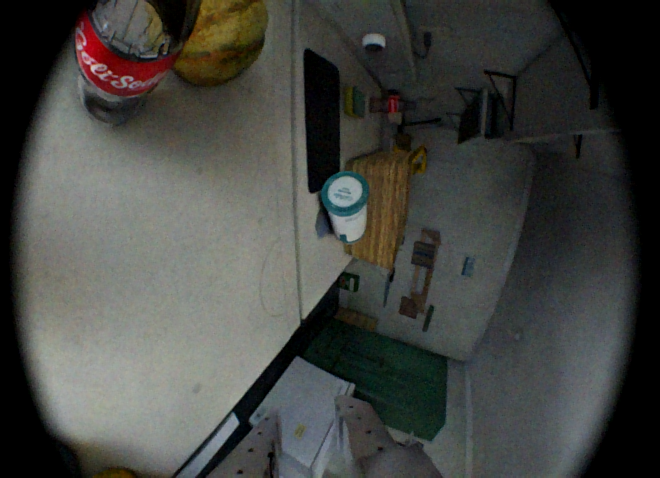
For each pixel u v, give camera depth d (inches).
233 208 8.65
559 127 11.06
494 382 67.60
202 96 5.92
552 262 44.80
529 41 11.07
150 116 4.46
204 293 7.90
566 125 9.93
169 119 5.08
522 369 50.01
